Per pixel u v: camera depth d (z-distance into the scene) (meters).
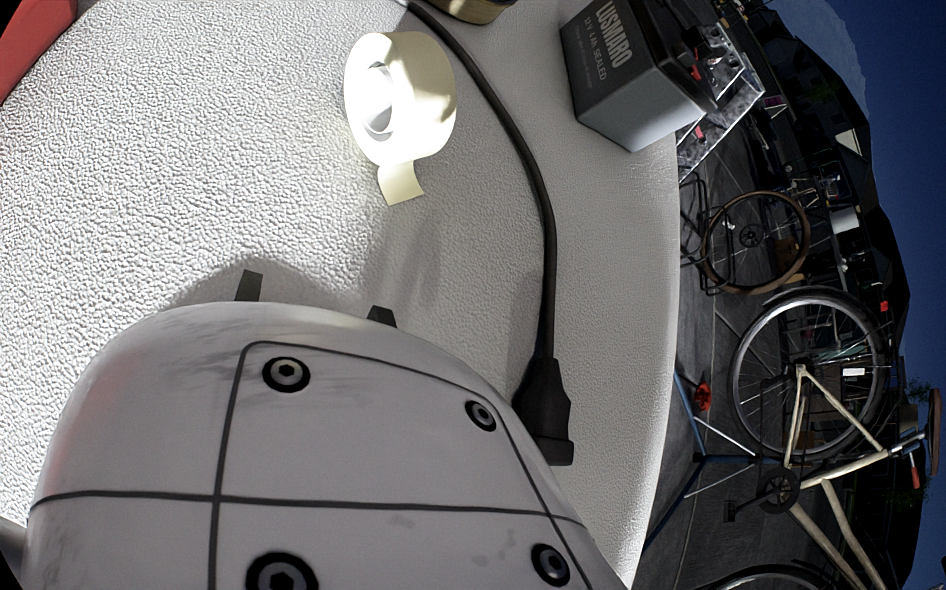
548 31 0.268
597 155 0.257
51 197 0.071
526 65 0.236
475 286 0.173
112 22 0.084
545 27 0.267
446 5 0.196
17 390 0.054
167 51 0.104
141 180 0.097
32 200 0.065
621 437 0.210
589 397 0.201
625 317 0.234
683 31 0.221
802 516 0.839
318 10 0.152
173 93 0.106
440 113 0.126
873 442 0.735
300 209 0.134
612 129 0.258
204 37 0.115
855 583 0.545
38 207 0.067
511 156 0.205
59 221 0.074
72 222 0.078
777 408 2.576
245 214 0.121
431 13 0.197
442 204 0.172
